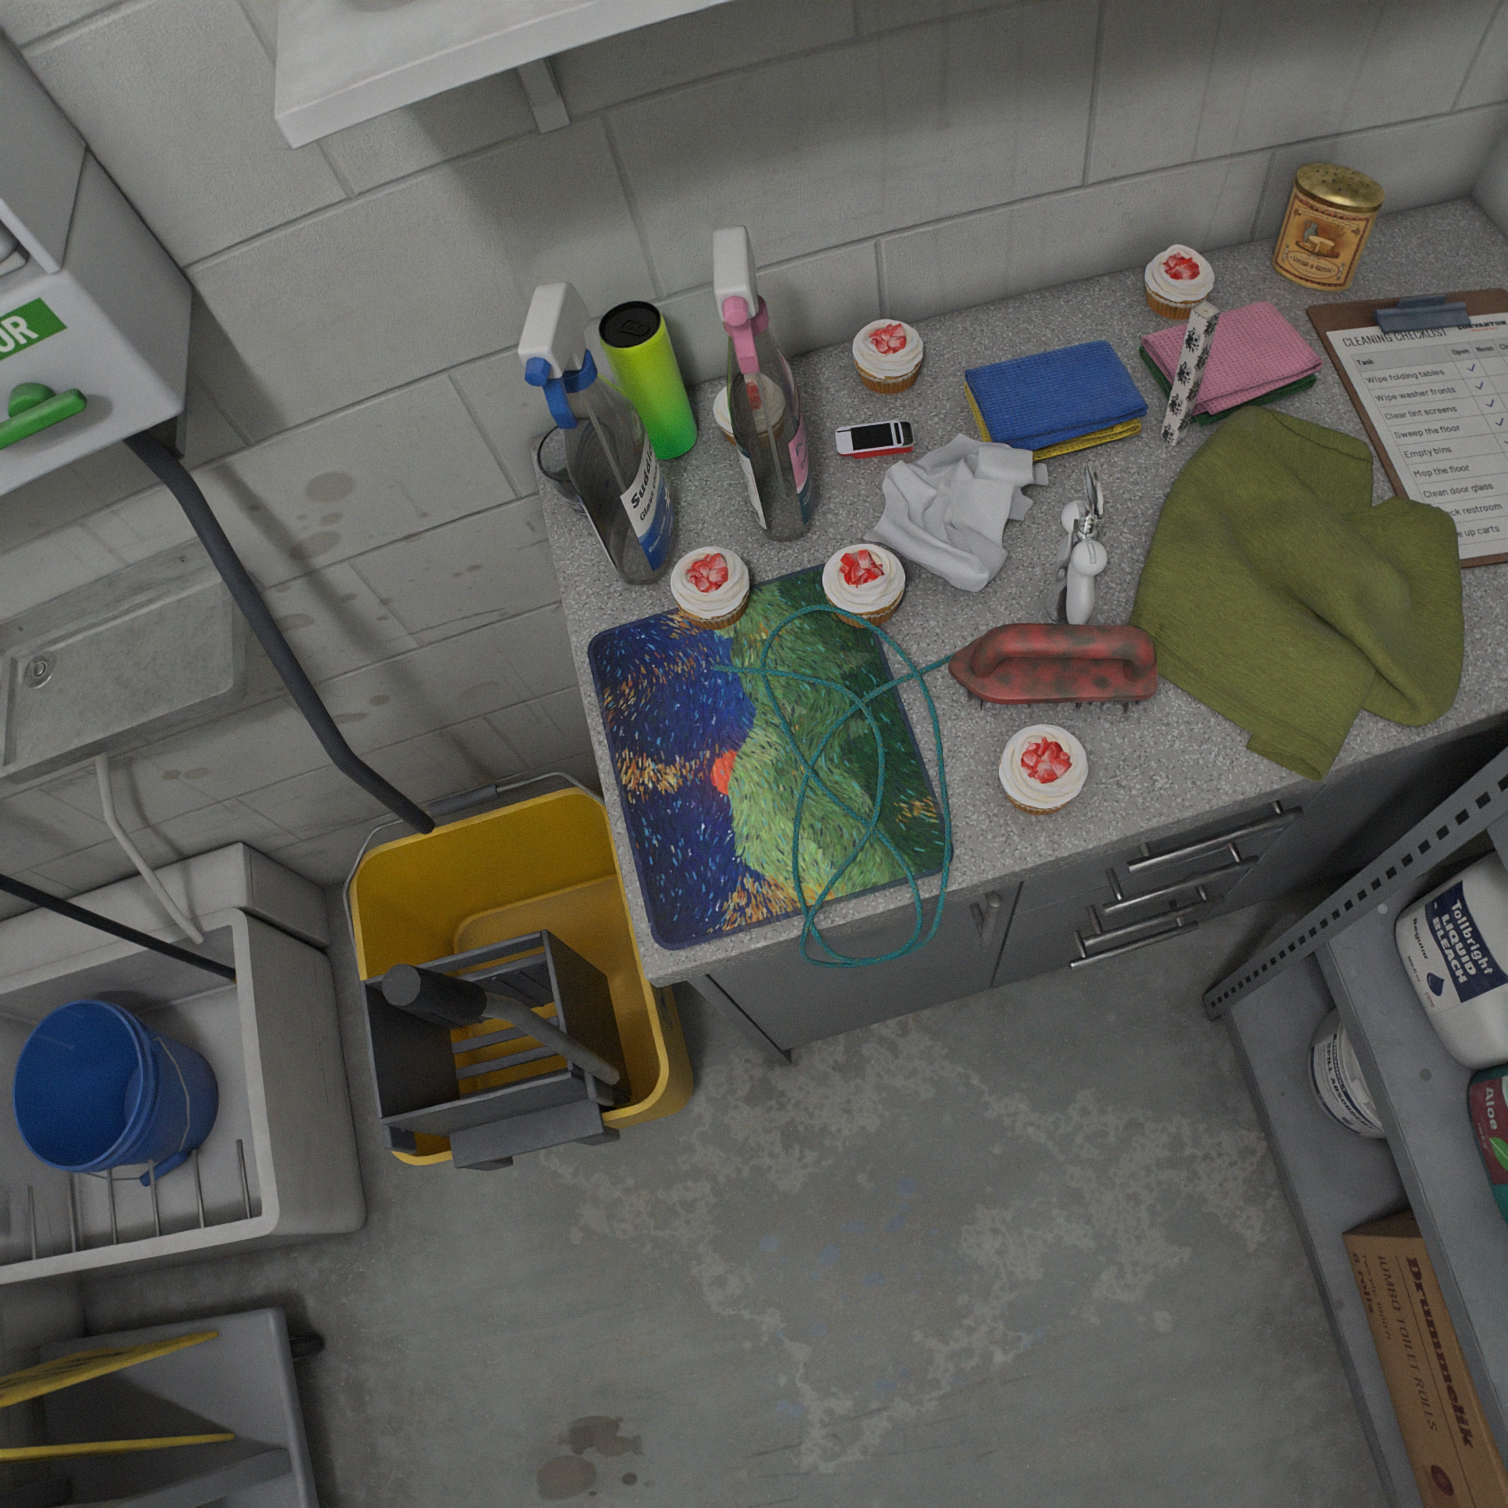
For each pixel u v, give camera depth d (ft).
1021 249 3.155
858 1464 4.675
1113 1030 5.246
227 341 2.735
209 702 3.323
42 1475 4.739
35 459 2.313
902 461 3.048
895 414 3.214
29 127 1.866
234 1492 4.094
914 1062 5.356
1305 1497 4.264
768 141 2.618
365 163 2.380
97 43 1.913
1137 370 3.142
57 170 1.948
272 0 1.952
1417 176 3.119
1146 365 3.137
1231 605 2.721
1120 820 2.644
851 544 3.064
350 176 2.400
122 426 2.318
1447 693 2.536
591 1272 5.215
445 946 5.571
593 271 2.882
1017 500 2.897
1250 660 2.692
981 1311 4.857
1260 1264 4.705
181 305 2.437
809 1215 5.160
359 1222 5.410
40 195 1.866
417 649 4.337
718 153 2.620
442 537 3.757
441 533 3.736
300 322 2.757
